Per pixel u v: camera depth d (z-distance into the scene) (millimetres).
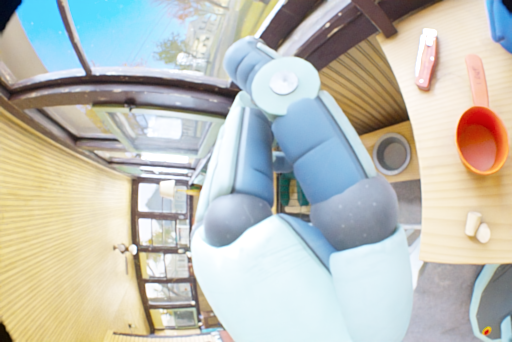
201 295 4147
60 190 913
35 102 252
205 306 4125
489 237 63
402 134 592
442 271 464
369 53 360
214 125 904
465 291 279
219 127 934
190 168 2554
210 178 50
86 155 1315
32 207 459
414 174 540
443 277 445
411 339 435
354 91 575
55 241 724
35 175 517
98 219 1833
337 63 438
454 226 131
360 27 264
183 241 4070
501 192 60
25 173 385
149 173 3073
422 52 146
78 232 1210
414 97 194
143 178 3837
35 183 517
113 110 589
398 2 147
